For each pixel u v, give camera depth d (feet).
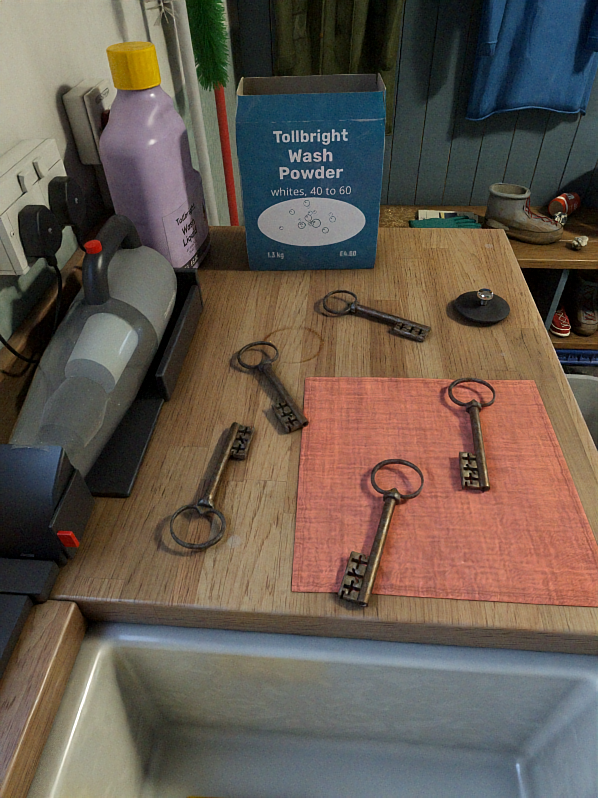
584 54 5.121
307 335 2.262
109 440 1.837
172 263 2.462
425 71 5.520
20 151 1.871
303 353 2.177
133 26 2.942
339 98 2.117
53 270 2.217
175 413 1.950
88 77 2.455
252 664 1.519
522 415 1.890
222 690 1.676
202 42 3.404
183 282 2.331
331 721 1.788
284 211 2.432
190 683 1.658
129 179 2.180
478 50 5.261
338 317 2.349
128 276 1.961
